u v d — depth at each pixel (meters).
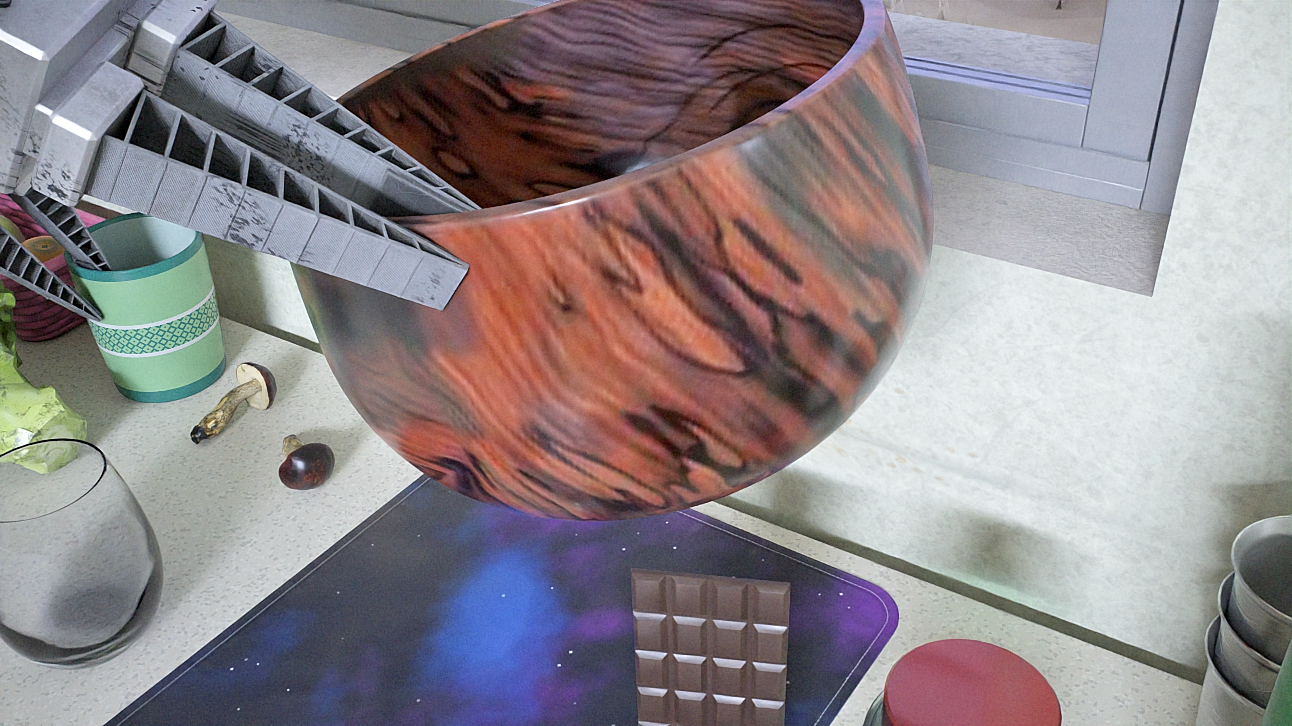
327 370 0.922
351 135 0.370
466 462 0.407
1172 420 0.612
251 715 0.654
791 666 0.670
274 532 0.775
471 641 0.692
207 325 0.886
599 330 0.364
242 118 0.365
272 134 0.368
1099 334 0.611
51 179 0.321
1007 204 0.669
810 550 0.746
